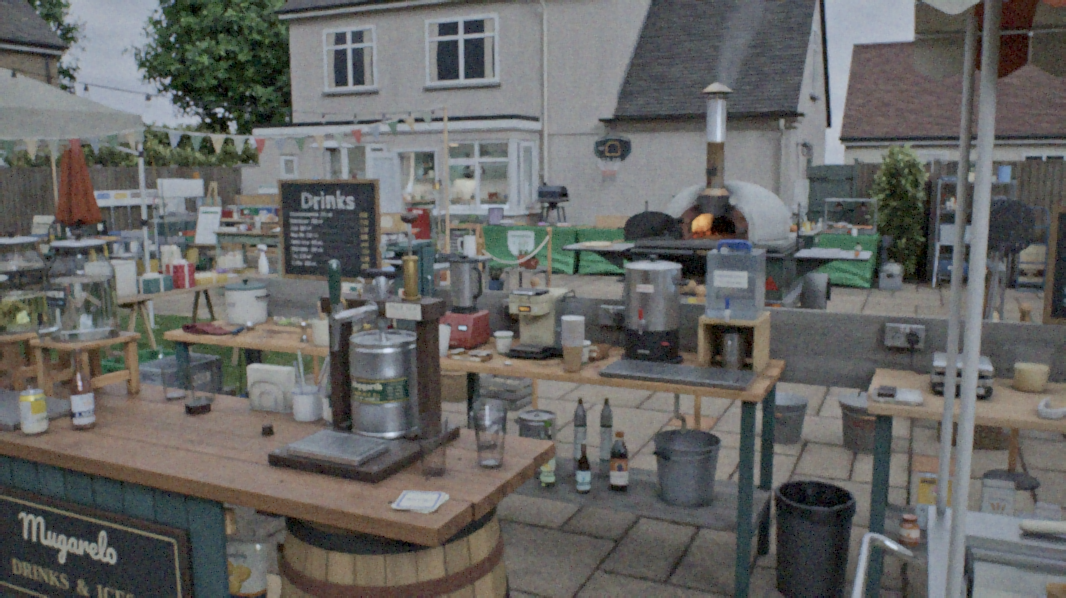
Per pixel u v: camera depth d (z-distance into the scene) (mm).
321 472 1976
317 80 18470
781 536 3277
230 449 2157
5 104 7543
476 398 4178
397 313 2102
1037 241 12011
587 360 3527
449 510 1764
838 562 3205
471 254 7716
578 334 3377
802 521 3183
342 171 17157
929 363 3350
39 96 8209
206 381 4724
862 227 11902
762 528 3651
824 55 18301
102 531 2165
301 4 18287
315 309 4603
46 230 12945
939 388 2984
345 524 1773
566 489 3637
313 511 1806
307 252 4583
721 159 7830
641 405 6020
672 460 3406
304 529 1897
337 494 1854
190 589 2059
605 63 15716
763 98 14604
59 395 2684
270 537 3865
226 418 2429
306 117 18726
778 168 14701
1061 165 11762
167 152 17097
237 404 2577
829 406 5955
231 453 2126
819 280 8080
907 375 3299
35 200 13954
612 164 15950
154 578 2104
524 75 16423
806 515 3166
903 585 3376
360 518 1754
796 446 5098
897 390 3030
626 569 3539
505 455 2112
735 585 3222
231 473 1984
